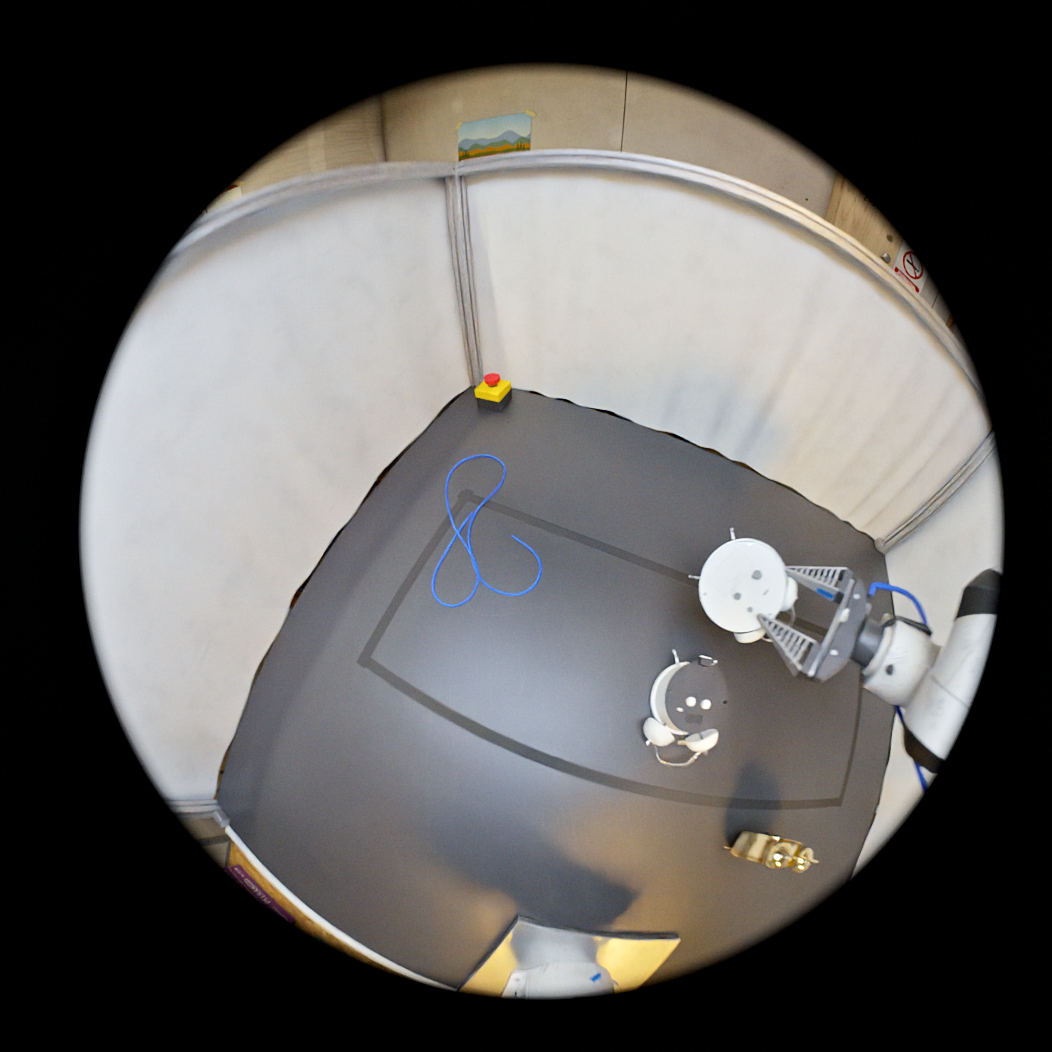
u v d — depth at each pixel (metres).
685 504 0.569
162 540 0.168
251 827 0.180
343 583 0.466
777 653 0.406
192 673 0.214
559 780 0.324
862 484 0.463
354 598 0.453
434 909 0.182
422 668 0.402
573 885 0.226
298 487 0.398
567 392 0.721
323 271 0.256
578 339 0.579
